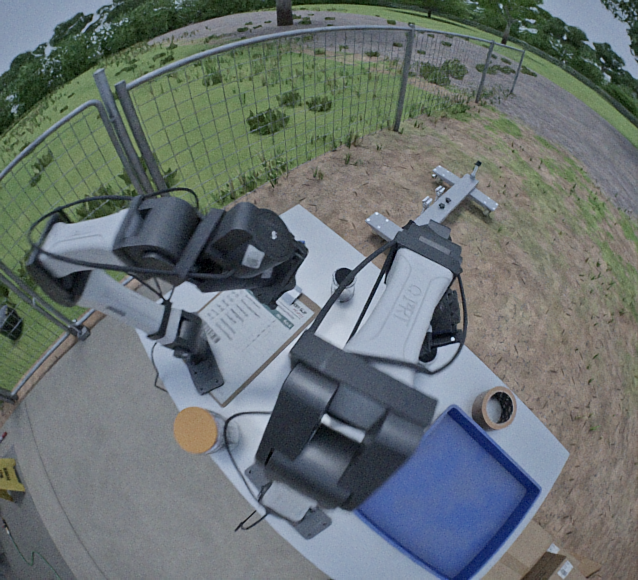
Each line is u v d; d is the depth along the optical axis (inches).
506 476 17.91
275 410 6.77
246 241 10.04
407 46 71.53
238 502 43.17
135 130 41.78
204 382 22.59
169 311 18.51
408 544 15.71
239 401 22.42
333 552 15.76
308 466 7.18
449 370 23.62
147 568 31.01
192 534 38.21
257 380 23.40
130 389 53.66
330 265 29.27
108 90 31.34
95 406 50.47
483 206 76.46
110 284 14.89
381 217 70.94
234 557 36.35
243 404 22.30
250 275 11.37
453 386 22.85
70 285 12.19
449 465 19.18
